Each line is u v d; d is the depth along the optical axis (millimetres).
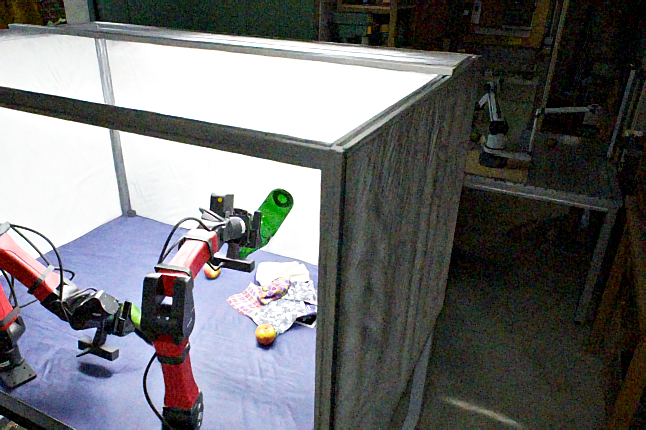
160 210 2220
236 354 1489
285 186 1879
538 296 3098
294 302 1671
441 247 1444
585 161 3031
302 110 1727
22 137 1794
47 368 1417
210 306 1696
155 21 1939
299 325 1619
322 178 649
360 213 718
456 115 1233
